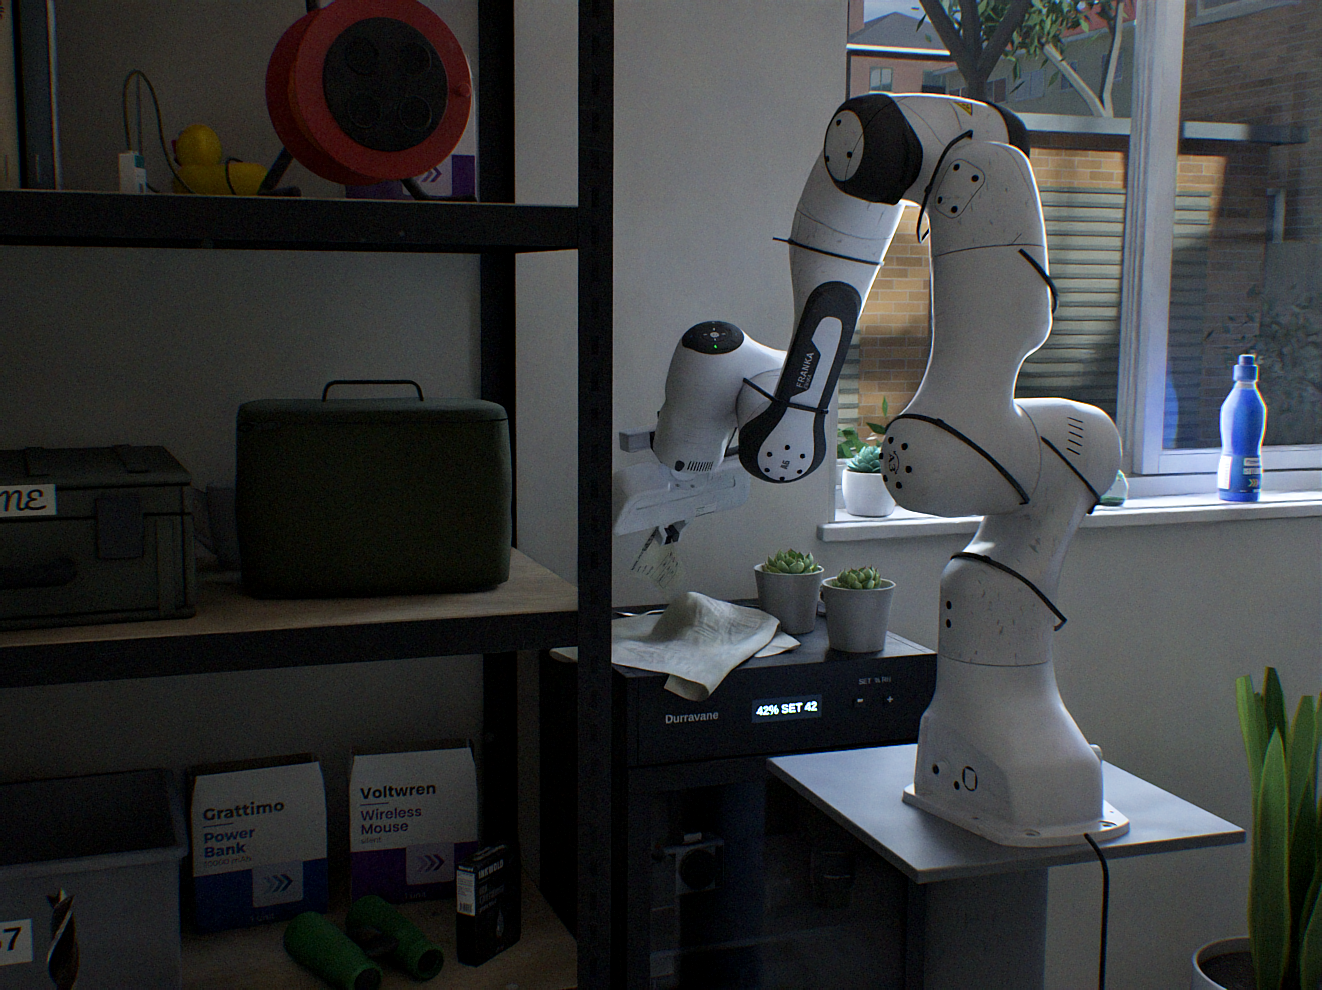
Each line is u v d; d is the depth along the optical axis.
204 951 1.808
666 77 2.110
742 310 2.191
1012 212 1.456
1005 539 1.508
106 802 1.877
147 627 1.559
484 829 2.138
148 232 1.476
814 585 1.999
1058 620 2.437
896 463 1.438
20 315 1.876
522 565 1.925
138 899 1.632
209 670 1.547
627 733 1.782
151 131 1.899
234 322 1.960
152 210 1.475
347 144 1.602
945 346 1.473
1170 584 2.500
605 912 1.724
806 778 1.584
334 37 1.582
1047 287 1.480
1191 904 2.598
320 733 2.064
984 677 1.479
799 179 2.195
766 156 2.173
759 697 1.833
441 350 2.053
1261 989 2.391
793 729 1.854
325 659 1.585
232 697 2.019
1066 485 1.476
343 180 1.709
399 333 2.032
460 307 2.055
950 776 1.493
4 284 1.866
